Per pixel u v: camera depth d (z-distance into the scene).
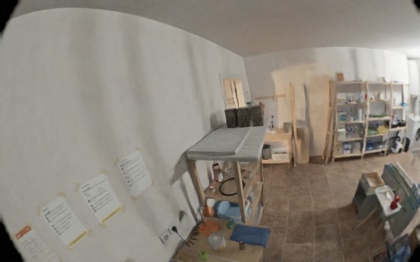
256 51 2.486
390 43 0.828
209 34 1.338
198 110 1.271
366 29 0.810
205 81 1.413
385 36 0.710
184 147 1.066
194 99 1.224
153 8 0.639
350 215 1.212
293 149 3.124
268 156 3.087
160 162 0.841
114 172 0.559
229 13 0.925
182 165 1.027
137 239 0.576
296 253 1.116
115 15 0.515
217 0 0.714
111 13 0.488
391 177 0.819
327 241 1.063
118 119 0.608
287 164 3.078
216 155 0.933
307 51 2.358
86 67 0.435
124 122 0.639
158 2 0.594
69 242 0.236
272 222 1.731
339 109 2.399
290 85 2.513
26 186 0.143
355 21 0.740
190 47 1.195
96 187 0.458
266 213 1.934
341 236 1.008
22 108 0.162
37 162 0.222
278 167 3.068
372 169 1.717
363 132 2.147
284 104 2.928
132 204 0.614
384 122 1.804
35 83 0.211
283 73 2.734
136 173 0.674
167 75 0.936
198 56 1.314
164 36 0.894
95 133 0.492
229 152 0.891
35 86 0.214
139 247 0.567
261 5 0.811
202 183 1.243
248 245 0.798
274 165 3.189
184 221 0.962
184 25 1.009
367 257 0.454
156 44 0.831
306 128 2.795
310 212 1.645
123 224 0.532
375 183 1.031
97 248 0.351
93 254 0.314
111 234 0.452
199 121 1.275
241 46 2.018
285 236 1.426
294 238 1.342
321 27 1.153
